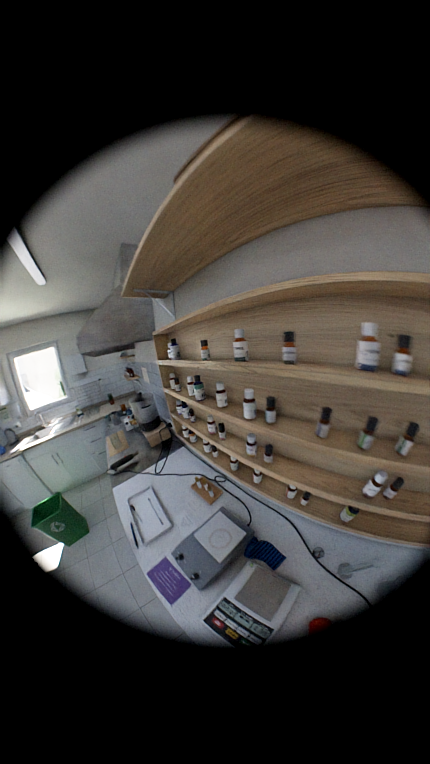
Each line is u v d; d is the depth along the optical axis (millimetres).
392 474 156
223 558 219
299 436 251
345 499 182
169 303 564
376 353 137
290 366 212
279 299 235
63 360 1144
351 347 194
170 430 1066
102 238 415
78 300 964
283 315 263
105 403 1724
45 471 607
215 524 334
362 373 140
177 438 973
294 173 60
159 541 291
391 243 81
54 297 641
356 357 192
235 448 422
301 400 290
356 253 132
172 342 498
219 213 153
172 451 833
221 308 289
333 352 219
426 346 95
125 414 1361
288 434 252
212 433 500
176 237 202
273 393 336
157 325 713
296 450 331
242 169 64
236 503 482
